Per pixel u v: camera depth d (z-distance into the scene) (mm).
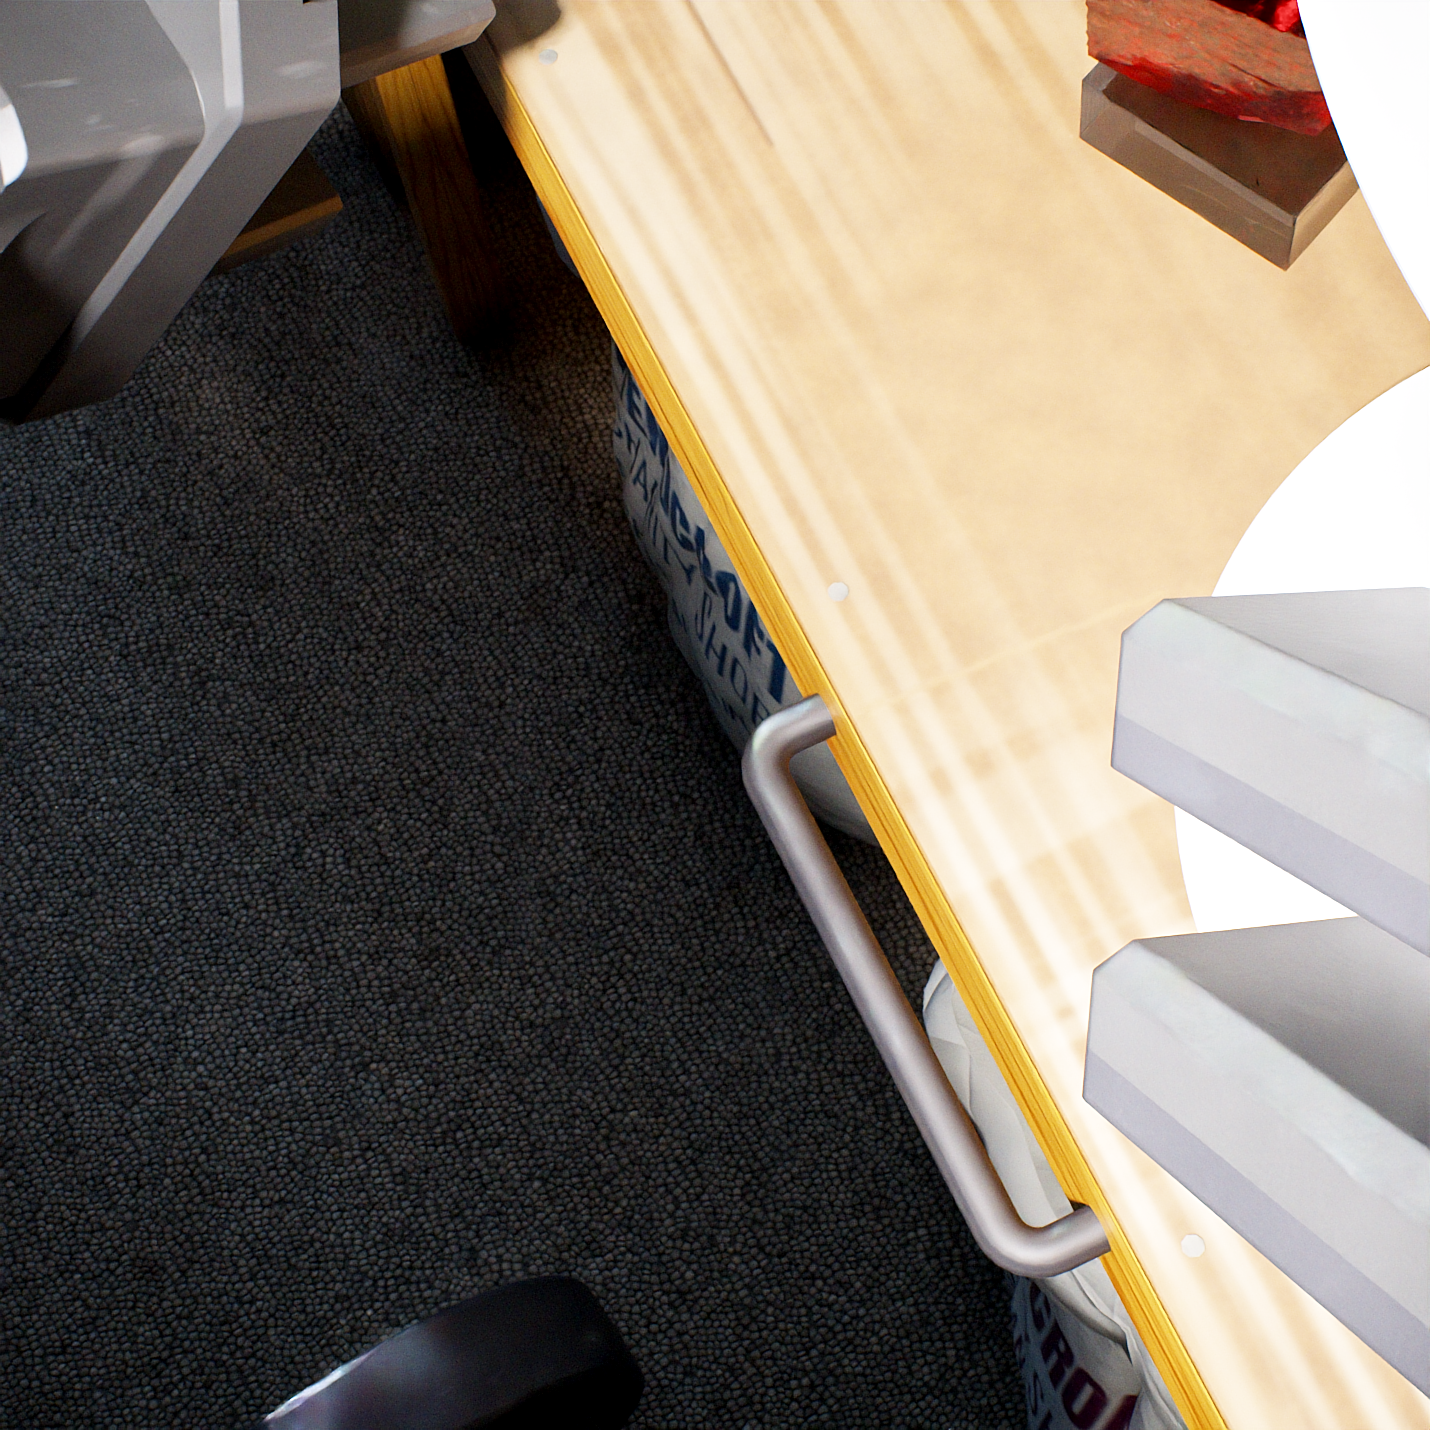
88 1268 1244
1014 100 558
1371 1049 134
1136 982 146
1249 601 144
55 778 1338
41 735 1347
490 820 1308
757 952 1272
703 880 1287
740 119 562
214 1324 1229
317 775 1325
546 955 1280
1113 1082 147
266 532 1378
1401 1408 455
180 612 1365
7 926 1311
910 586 519
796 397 536
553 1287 1074
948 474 527
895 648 514
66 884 1316
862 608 518
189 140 449
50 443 1409
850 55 565
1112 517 520
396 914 1295
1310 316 533
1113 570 516
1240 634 136
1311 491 499
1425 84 236
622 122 564
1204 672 136
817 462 531
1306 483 500
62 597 1375
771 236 551
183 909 1306
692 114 563
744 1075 1250
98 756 1340
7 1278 1246
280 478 1389
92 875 1317
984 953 490
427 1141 1252
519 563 1359
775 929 1275
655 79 567
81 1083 1278
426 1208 1240
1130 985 146
